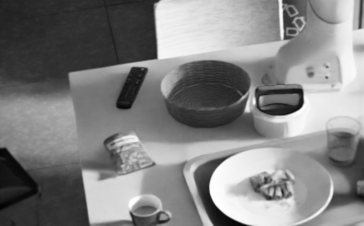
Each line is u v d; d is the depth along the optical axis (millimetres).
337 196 1656
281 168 1730
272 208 1632
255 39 2374
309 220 1604
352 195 1655
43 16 3960
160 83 1934
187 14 2304
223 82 2015
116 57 3596
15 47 3731
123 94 1989
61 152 3061
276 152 1755
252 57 2122
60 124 3209
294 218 1592
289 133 1827
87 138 1880
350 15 1896
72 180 2922
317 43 1940
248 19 2340
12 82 3485
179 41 2340
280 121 1793
